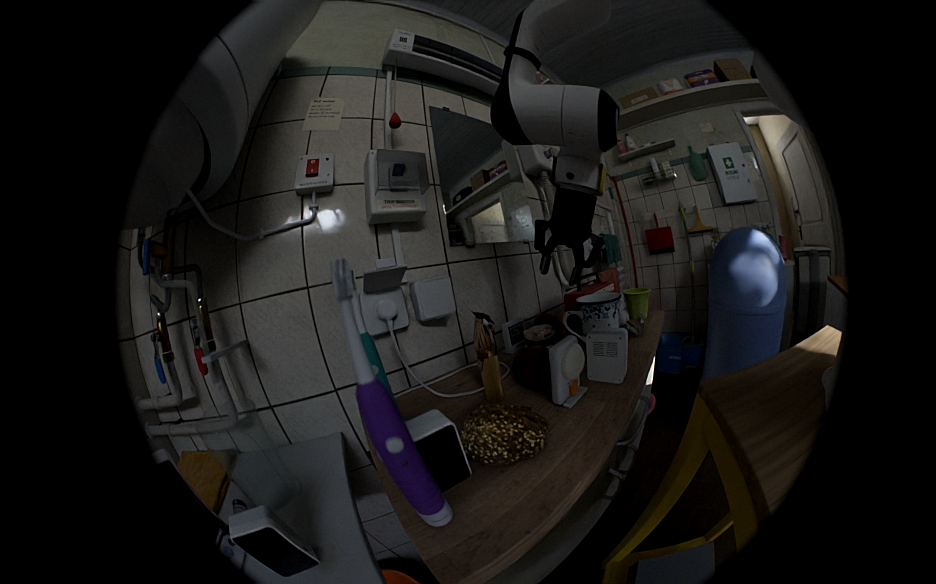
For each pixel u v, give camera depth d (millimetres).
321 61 235
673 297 1333
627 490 497
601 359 294
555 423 234
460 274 515
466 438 205
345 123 331
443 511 109
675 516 228
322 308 324
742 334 370
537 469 165
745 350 349
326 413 301
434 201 479
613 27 452
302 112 254
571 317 537
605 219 1211
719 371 475
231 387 175
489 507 127
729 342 436
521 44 152
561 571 229
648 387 501
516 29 136
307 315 304
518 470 170
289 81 198
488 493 145
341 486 170
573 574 199
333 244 340
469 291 528
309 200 304
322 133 300
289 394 260
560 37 143
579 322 515
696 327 1168
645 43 475
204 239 148
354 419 335
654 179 1243
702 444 114
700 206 978
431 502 105
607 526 365
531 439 189
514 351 522
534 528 95
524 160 671
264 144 213
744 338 359
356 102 337
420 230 456
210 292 165
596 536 339
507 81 195
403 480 99
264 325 246
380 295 361
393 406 109
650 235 1367
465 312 518
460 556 74
